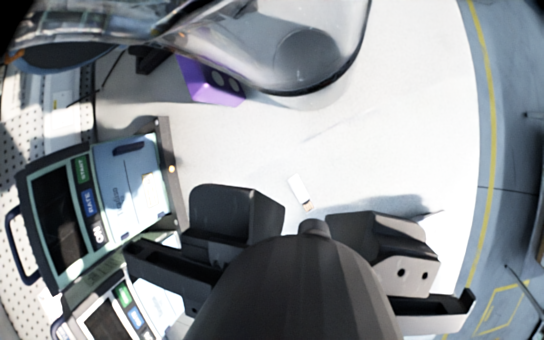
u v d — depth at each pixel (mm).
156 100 194
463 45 77
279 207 116
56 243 77
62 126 153
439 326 55
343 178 177
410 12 86
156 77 180
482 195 744
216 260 65
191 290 62
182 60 102
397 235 66
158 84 184
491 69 401
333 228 116
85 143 100
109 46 72
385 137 150
